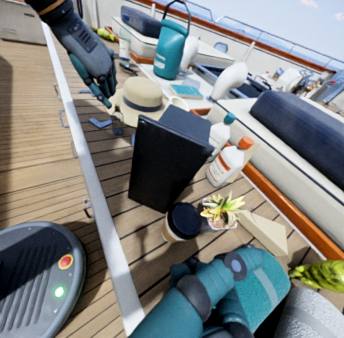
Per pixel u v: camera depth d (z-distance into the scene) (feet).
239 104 2.042
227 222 0.916
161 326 0.213
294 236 1.302
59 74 2.127
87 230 2.625
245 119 1.759
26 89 4.774
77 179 3.205
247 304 0.670
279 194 1.447
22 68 5.524
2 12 6.015
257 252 0.333
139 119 0.556
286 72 6.599
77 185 3.117
